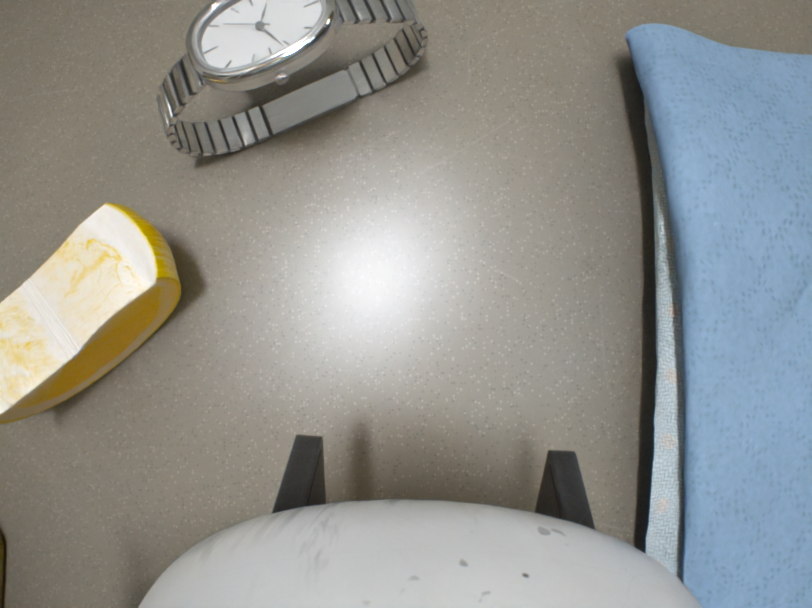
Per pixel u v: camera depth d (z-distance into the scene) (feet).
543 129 0.535
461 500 0.508
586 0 0.544
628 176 0.523
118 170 0.573
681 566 0.443
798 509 0.426
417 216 0.538
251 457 0.530
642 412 0.501
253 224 0.552
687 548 0.424
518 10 0.550
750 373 0.427
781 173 0.453
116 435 0.545
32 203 0.580
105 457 0.543
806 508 0.426
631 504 0.494
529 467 0.506
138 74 0.583
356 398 0.526
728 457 0.420
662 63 0.464
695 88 0.455
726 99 0.464
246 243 0.551
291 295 0.541
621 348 0.508
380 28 0.561
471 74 0.547
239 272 0.549
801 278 0.441
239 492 0.528
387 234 0.539
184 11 0.585
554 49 0.542
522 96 0.540
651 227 0.516
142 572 0.529
